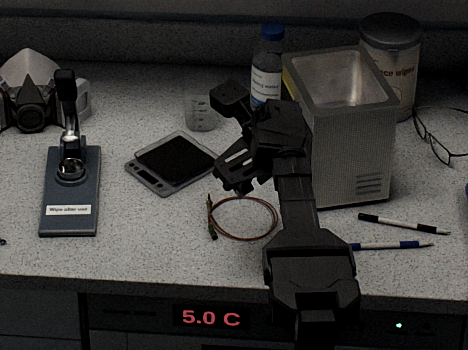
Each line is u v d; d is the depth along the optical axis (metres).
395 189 1.867
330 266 1.291
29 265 1.740
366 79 1.851
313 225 1.358
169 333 1.801
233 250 1.755
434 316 1.714
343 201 1.823
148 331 1.798
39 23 2.192
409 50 1.949
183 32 2.165
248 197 1.856
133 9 2.185
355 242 1.762
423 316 1.717
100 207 1.851
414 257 1.730
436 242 1.756
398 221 1.787
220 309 1.755
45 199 1.852
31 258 1.753
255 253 1.748
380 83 1.790
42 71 2.022
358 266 1.717
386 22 1.994
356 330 1.743
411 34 1.958
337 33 2.129
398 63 1.955
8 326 1.824
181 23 2.163
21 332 1.828
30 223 1.823
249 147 1.642
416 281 1.686
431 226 1.774
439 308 1.665
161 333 1.801
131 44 2.192
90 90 2.138
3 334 1.840
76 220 1.806
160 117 2.058
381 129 1.762
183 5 2.168
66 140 1.892
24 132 2.032
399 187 1.871
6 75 2.033
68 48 2.213
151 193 1.877
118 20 2.179
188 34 2.166
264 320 1.758
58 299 1.782
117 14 2.195
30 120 2.013
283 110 1.536
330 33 2.130
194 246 1.765
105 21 2.178
